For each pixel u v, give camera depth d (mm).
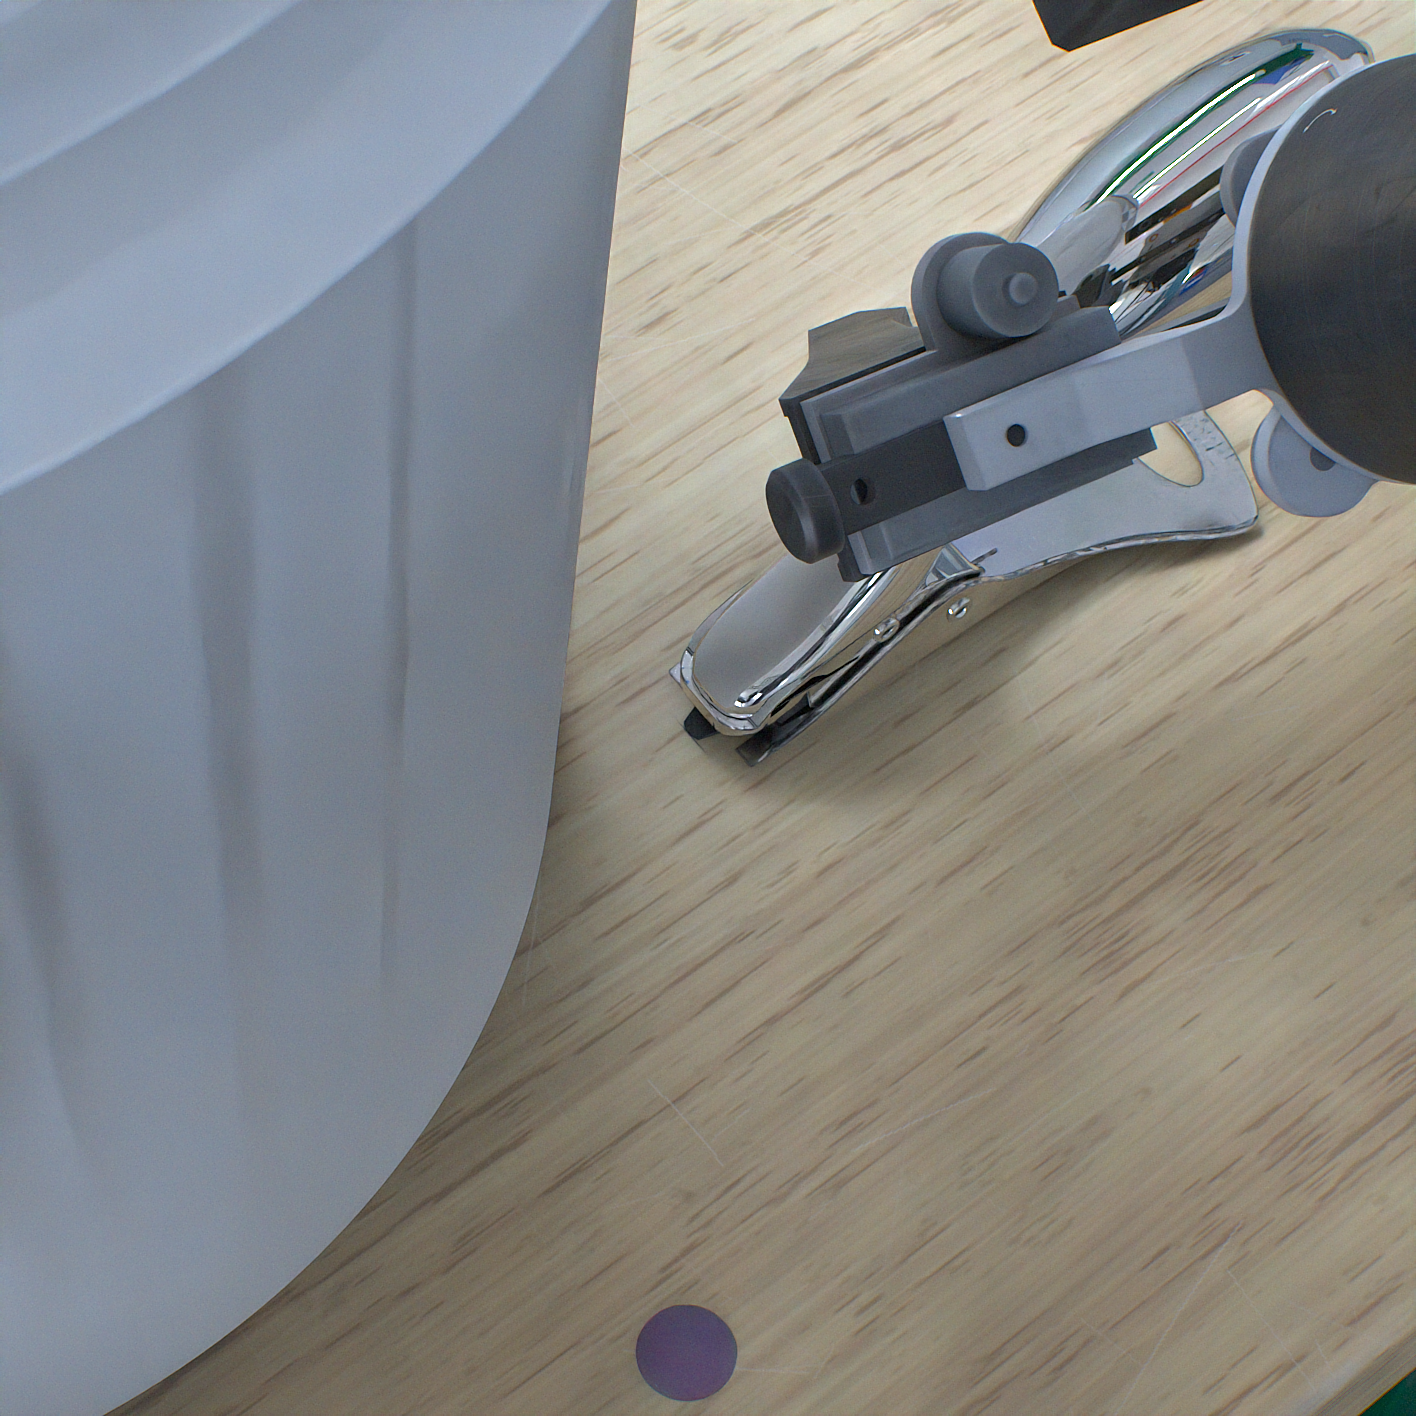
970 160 666
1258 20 685
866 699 610
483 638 454
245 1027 463
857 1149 570
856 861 595
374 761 439
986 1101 575
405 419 381
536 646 492
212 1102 474
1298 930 593
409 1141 563
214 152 311
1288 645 619
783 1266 560
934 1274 561
